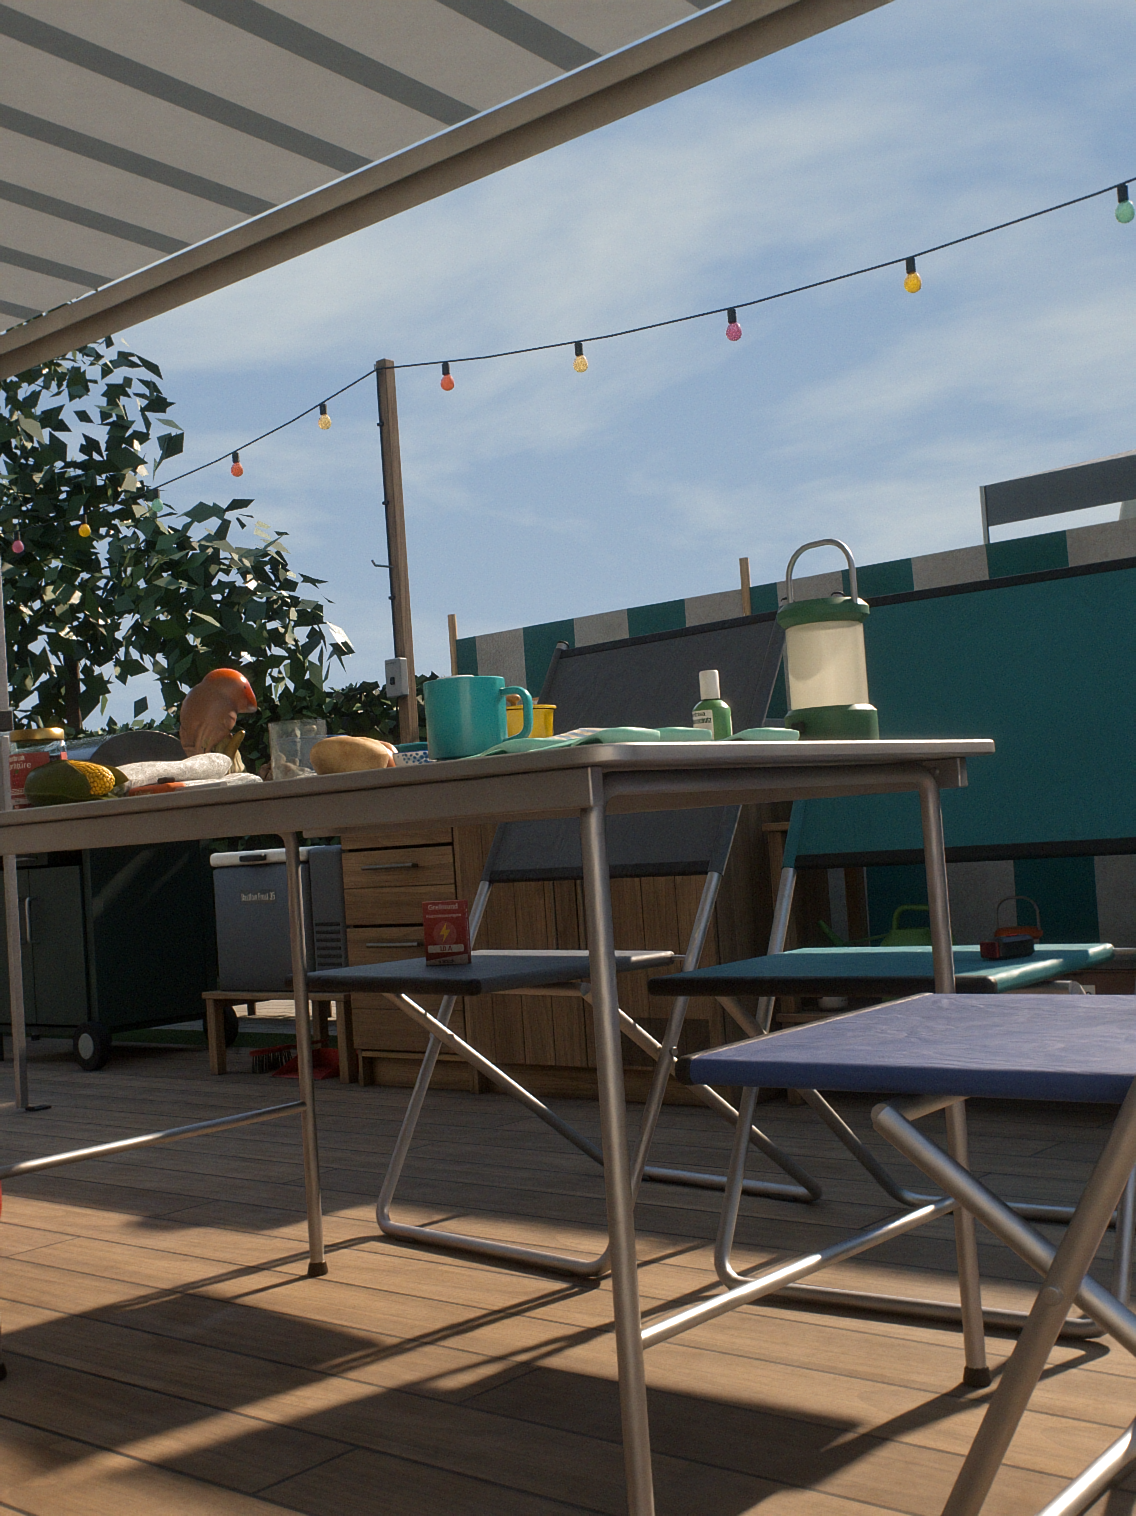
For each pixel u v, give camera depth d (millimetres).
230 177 3483
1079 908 3880
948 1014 1536
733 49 2924
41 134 3262
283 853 4701
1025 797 2330
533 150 3228
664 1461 1674
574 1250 2536
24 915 5453
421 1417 1851
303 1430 1837
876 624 2628
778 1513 1532
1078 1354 1912
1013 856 2298
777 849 3696
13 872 4421
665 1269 2392
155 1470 1751
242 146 3344
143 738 5421
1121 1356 1896
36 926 5408
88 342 4203
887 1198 2736
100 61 2996
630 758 1356
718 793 2074
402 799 1520
